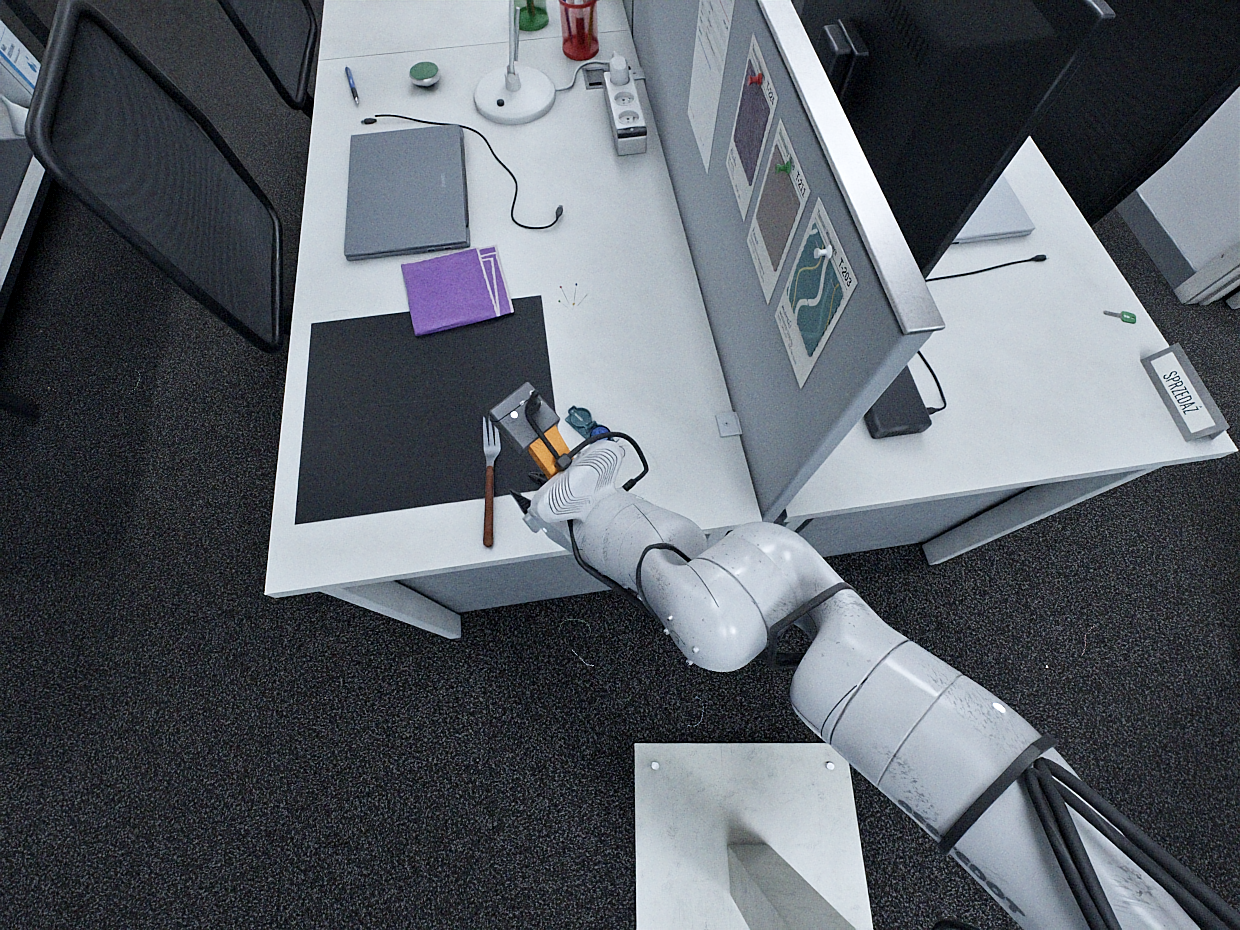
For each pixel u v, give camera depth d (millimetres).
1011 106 492
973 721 221
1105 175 1097
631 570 375
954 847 216
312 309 884
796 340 551
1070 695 1339
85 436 1637
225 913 1179
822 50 679
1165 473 1568
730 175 678
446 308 875
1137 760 1283
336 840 1230
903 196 638
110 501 1554
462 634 1405
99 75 850
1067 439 784
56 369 1731
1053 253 921
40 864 1216
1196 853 1210
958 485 757
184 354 1751
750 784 1257
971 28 508
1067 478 776
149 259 830
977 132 529
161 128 955
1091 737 1302
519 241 939
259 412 1665
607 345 853
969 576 1455
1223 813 1240
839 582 286
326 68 1129
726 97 656
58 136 745
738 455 777
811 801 1243
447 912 1177
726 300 774
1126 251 1895
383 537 733
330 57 1143
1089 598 1430
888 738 232
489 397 815
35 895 1194
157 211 892
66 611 1434
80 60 821
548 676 1364
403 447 784
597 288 897
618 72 1012
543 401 426
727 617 289
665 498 752
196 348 1760
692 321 870
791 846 1210
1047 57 452
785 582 305
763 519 761
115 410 1671
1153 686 1346
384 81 1111
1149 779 1267
